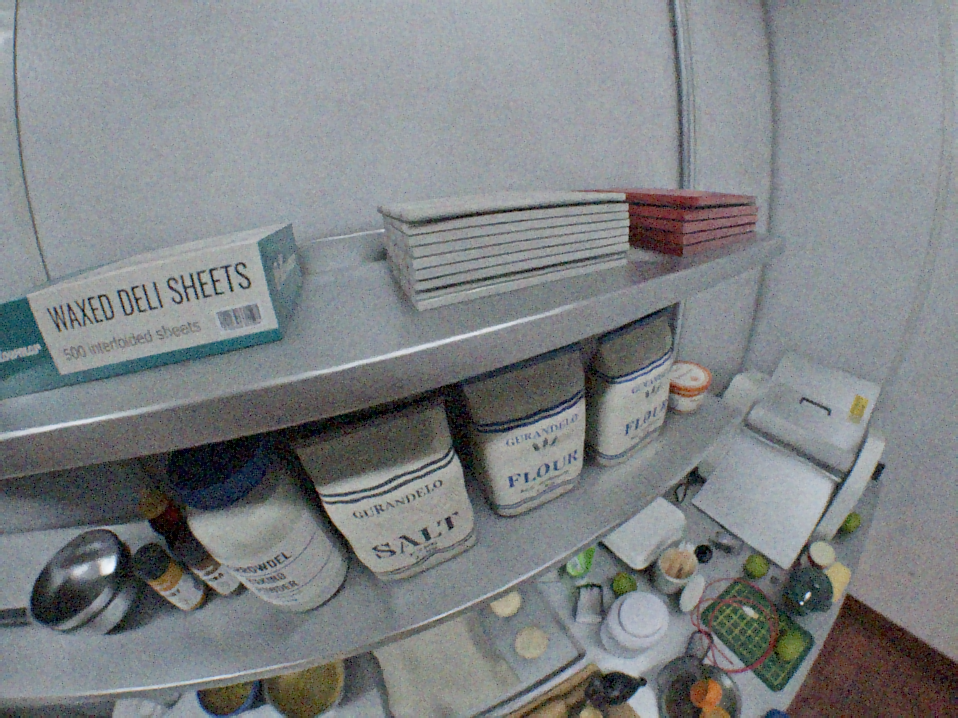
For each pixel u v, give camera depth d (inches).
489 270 9.77
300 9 10.41
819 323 36.37
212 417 4.78
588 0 17.84
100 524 8.01
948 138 17.05
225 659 5.81
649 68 22.10
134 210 8.82
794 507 24.08
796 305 39.45
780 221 39.70
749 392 33.40
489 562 13.62
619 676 13.41
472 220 9.12
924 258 22.36
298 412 5.83
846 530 20.90
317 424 16.06
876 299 28.55
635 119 22.55
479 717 11.92
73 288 3.77
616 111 21.44
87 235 7.54
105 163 7.45
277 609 9.07
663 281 11.03
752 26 29.71
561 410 15.78
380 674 14.66
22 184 4.87
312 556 9.99
